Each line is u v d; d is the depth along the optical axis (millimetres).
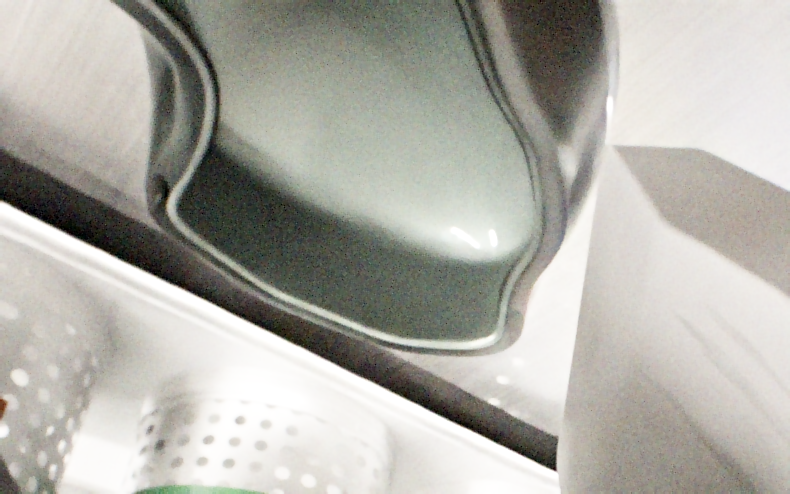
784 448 82
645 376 99
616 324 106
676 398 95
